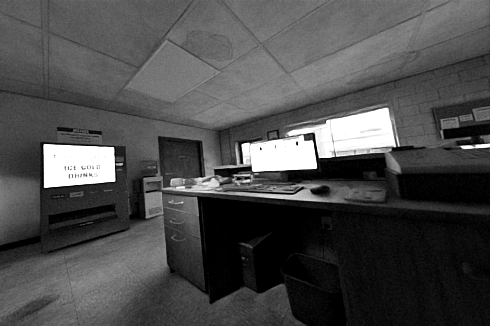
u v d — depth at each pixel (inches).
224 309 33.24
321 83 88.71
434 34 58.09
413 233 14.82
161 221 96.19
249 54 61.92
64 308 36.30
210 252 36.59
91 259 57.18
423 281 14.45
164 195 46.48
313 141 34.99
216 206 39.89
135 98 91.44
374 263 16.61
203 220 36.32
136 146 115.43
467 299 12.94
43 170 64.14
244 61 65.83
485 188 13.74
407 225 15.07
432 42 62.18
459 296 13.19
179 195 41.17
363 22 50.93
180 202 39.94
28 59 56.84
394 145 94.13
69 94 82.25
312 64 70.95
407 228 15.07
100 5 40.56
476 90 73.72
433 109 81.32
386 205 15.74
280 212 56.35
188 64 64.76
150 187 110.92
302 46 59.59
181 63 63.87
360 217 17.33
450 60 75.08
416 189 16.31
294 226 53.18
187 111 116.85
